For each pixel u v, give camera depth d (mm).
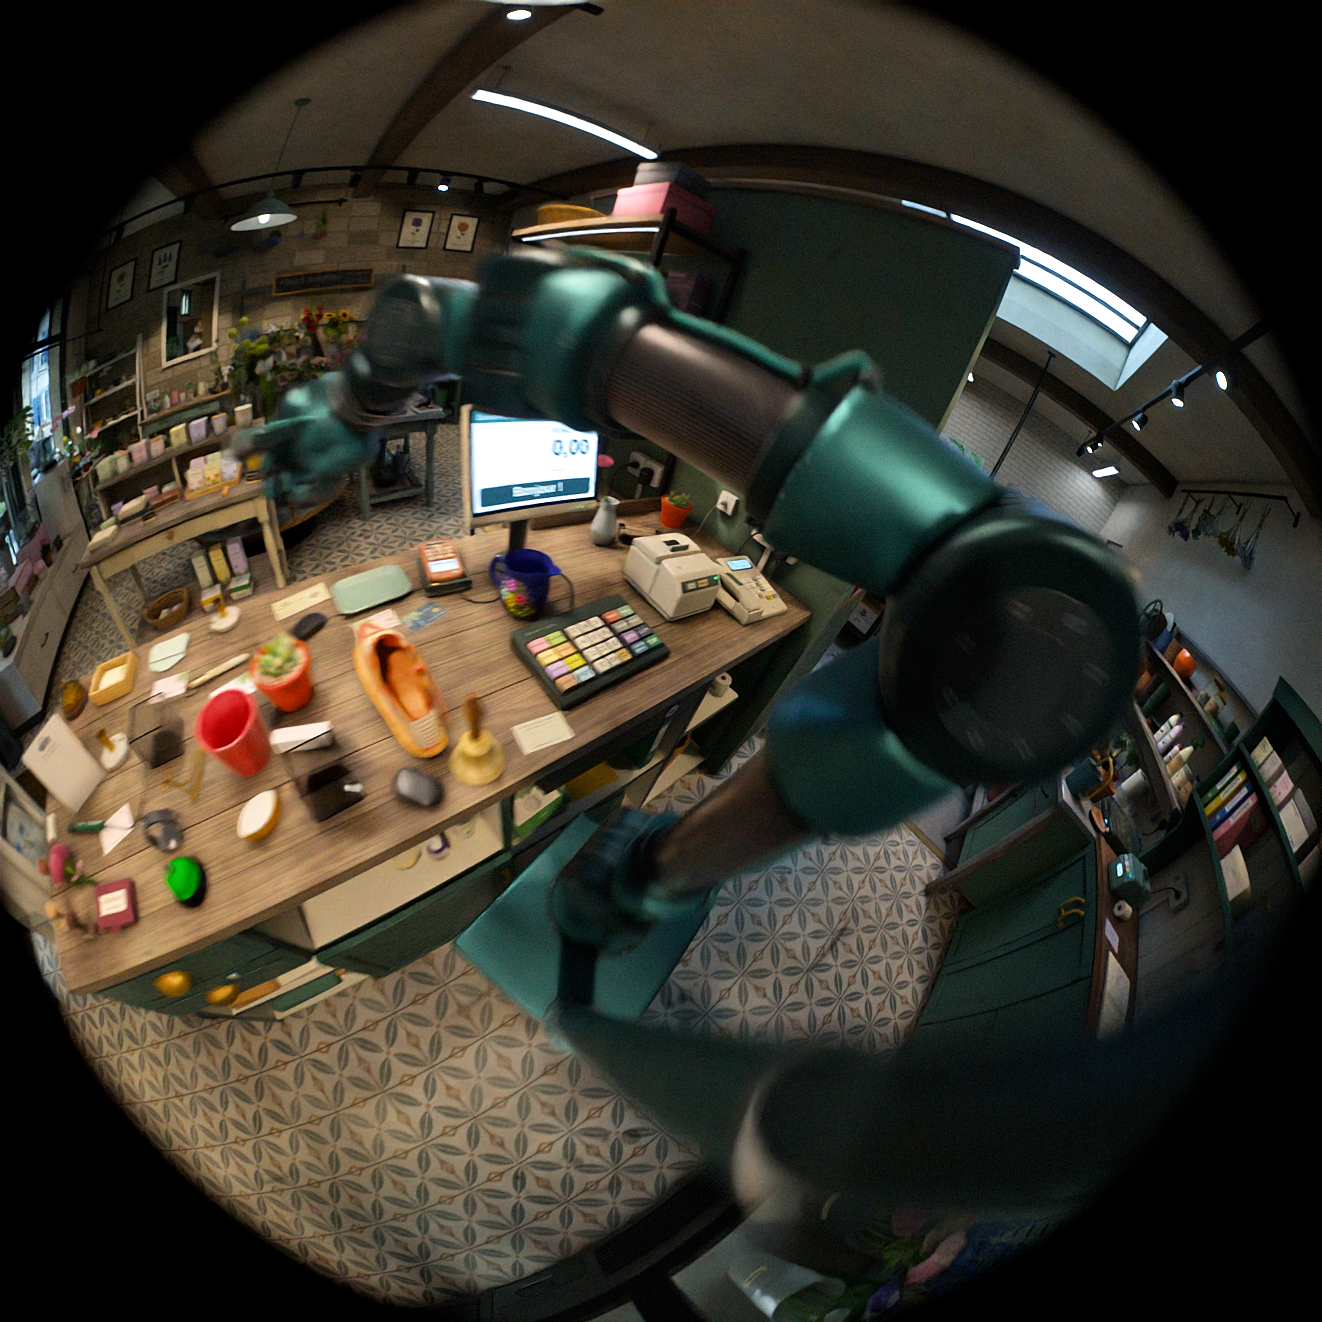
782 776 190
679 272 923
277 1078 420
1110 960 476
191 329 1339
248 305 1716
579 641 754
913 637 119
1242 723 448
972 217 792
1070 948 656
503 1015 899
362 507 2315
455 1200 361
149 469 798
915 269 601
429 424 2275
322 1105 437
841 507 120
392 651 631
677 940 558
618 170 1708
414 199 2074
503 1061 789
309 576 1877
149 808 273
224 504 1006
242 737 359
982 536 95
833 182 1111
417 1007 822
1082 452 2630
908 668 124
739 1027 1030
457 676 663
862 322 769
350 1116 457
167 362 1321
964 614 106
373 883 647
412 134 807
